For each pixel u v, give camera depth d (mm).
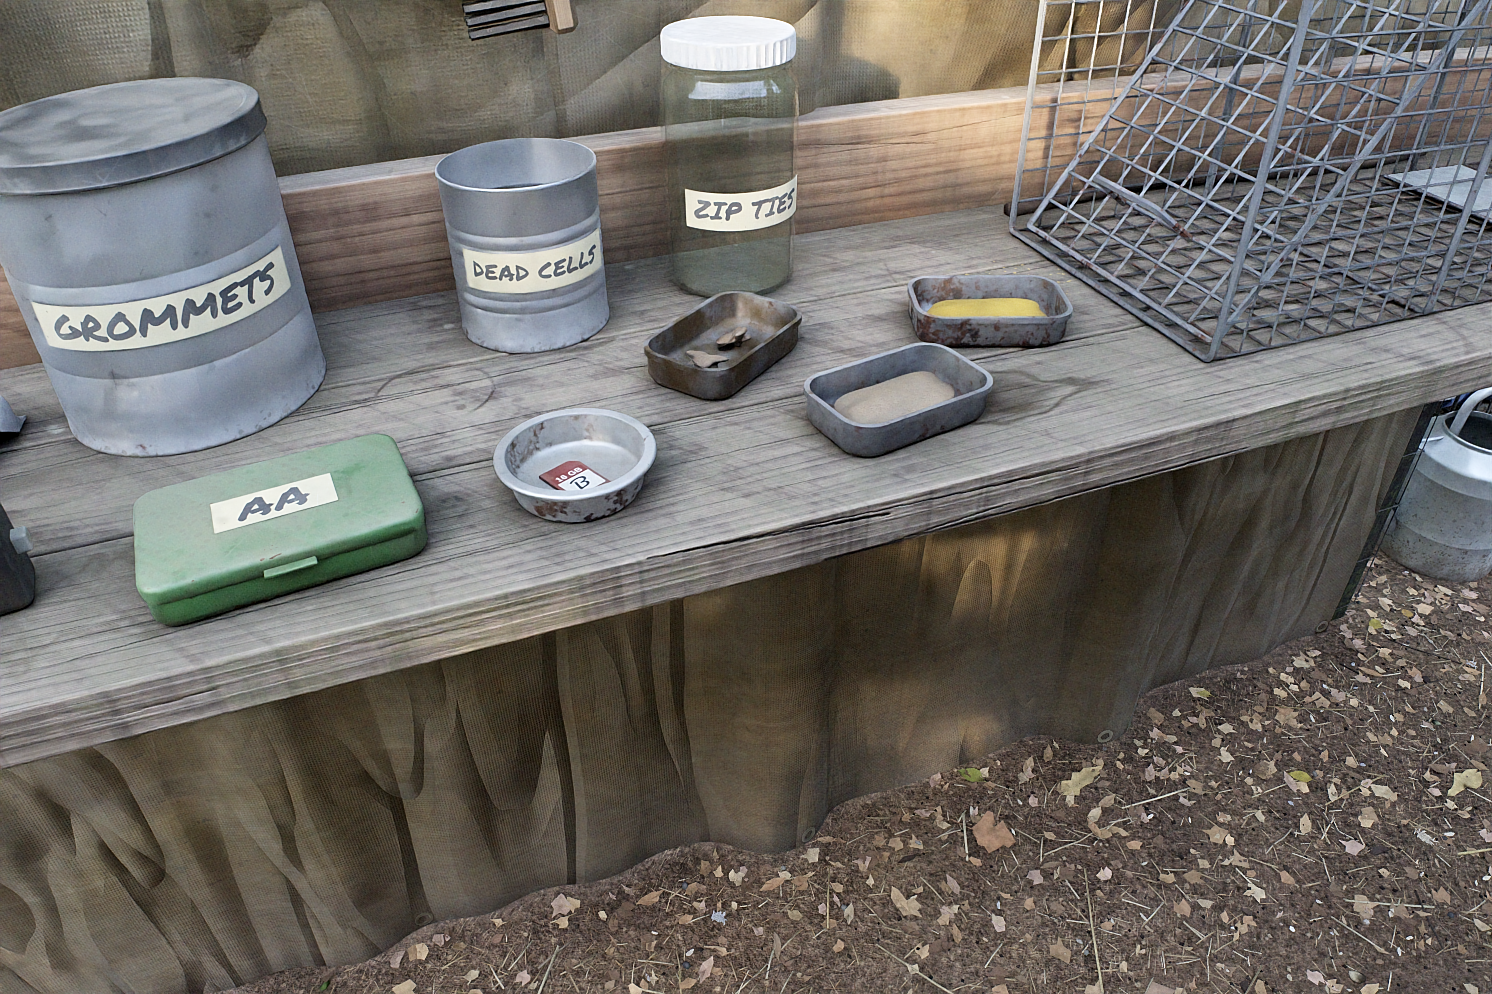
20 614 475
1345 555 1560
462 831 1168
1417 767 1444
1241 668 1610
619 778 1221
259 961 1187
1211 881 1306
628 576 510
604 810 1243
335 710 1020
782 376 649
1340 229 847
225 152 526
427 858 1191
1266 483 1367
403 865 1186
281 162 720
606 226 776
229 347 568
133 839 1010
